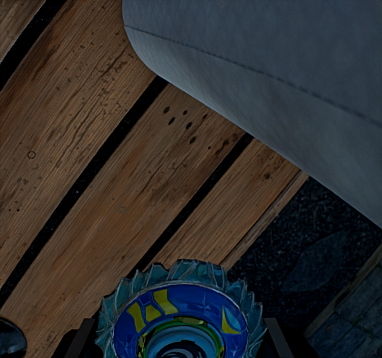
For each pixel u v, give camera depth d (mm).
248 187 354
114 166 295
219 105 166
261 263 1680
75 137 273
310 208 1626
